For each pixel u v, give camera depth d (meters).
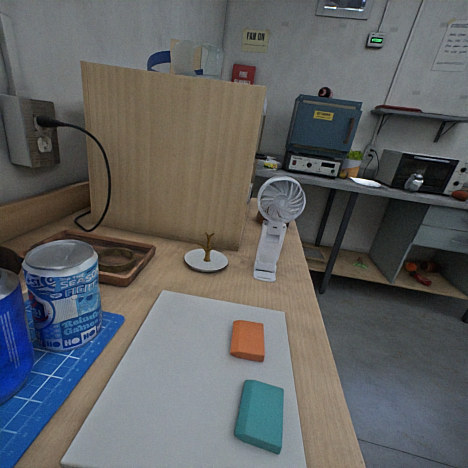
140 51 0.907
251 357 0.321
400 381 1.450
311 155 1.896
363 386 1.385
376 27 1.921
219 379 0.294
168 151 0.549
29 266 0.263
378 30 1.916
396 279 2.124
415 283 2.105
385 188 1.850
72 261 0.281
